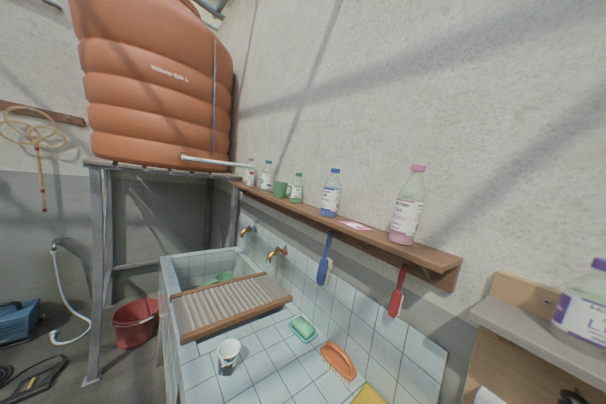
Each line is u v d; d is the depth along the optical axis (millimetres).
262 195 1166
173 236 2305
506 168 513
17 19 1561
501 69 527
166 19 1266
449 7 611
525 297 482
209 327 897
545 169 474
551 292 458
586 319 382
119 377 1515
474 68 562
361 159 816
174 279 1240
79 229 1893
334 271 932
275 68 1311
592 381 352
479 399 519
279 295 1178
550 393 472
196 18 1427
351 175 854
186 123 1418
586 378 355
